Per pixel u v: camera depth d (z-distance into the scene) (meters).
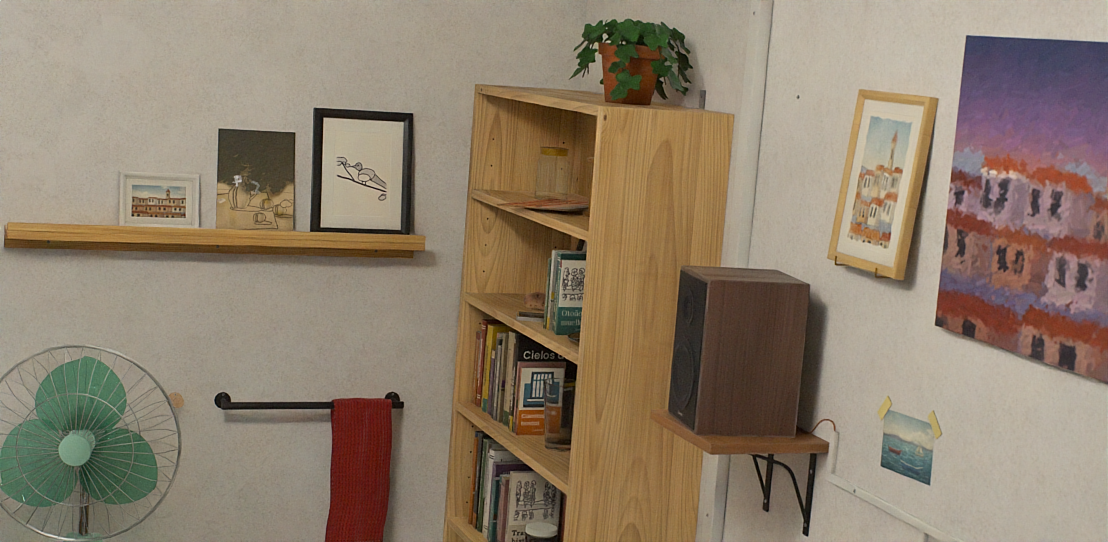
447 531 4.195
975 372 2.644
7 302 3.812
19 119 3.760
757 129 3.311
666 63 3.738
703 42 3.568
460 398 4.152
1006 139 2.553
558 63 4.179
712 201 3.435
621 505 3.471
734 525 3.387
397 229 4.052
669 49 3.725
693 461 3.514
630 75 3.490
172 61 3.855
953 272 2.674
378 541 4.161
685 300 3.082
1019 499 2.534
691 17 3.625
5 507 3.604
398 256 4.099
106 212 3.857
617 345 3.412
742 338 3.005
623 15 3.967
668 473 3.498
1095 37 2.396
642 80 3.498
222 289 3.977
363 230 4.019
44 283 3.833
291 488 4.111
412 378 4.175
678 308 3.132
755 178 3.326
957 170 2.669
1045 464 2.478
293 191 3.976
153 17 3.825
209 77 3.890
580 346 3.397
